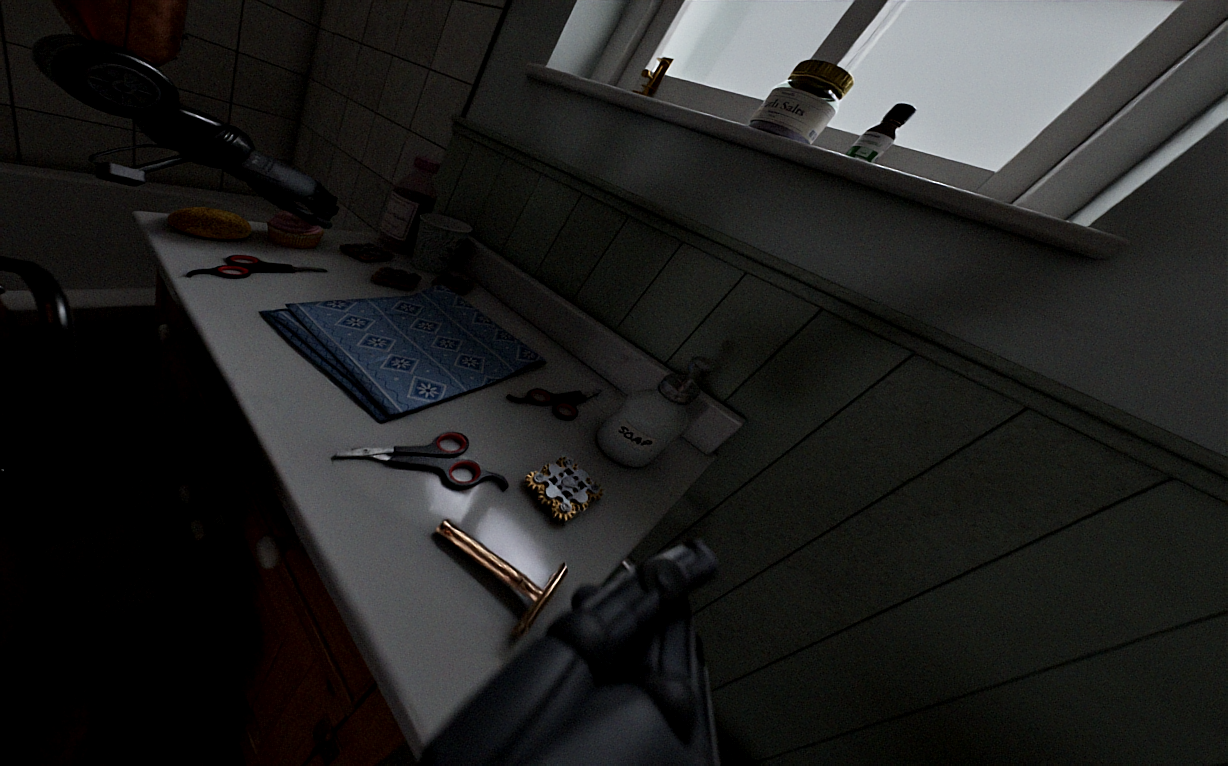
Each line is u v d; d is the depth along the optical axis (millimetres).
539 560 277
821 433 425
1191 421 296
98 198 898
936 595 381
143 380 706
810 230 426
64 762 378
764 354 450
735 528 489
